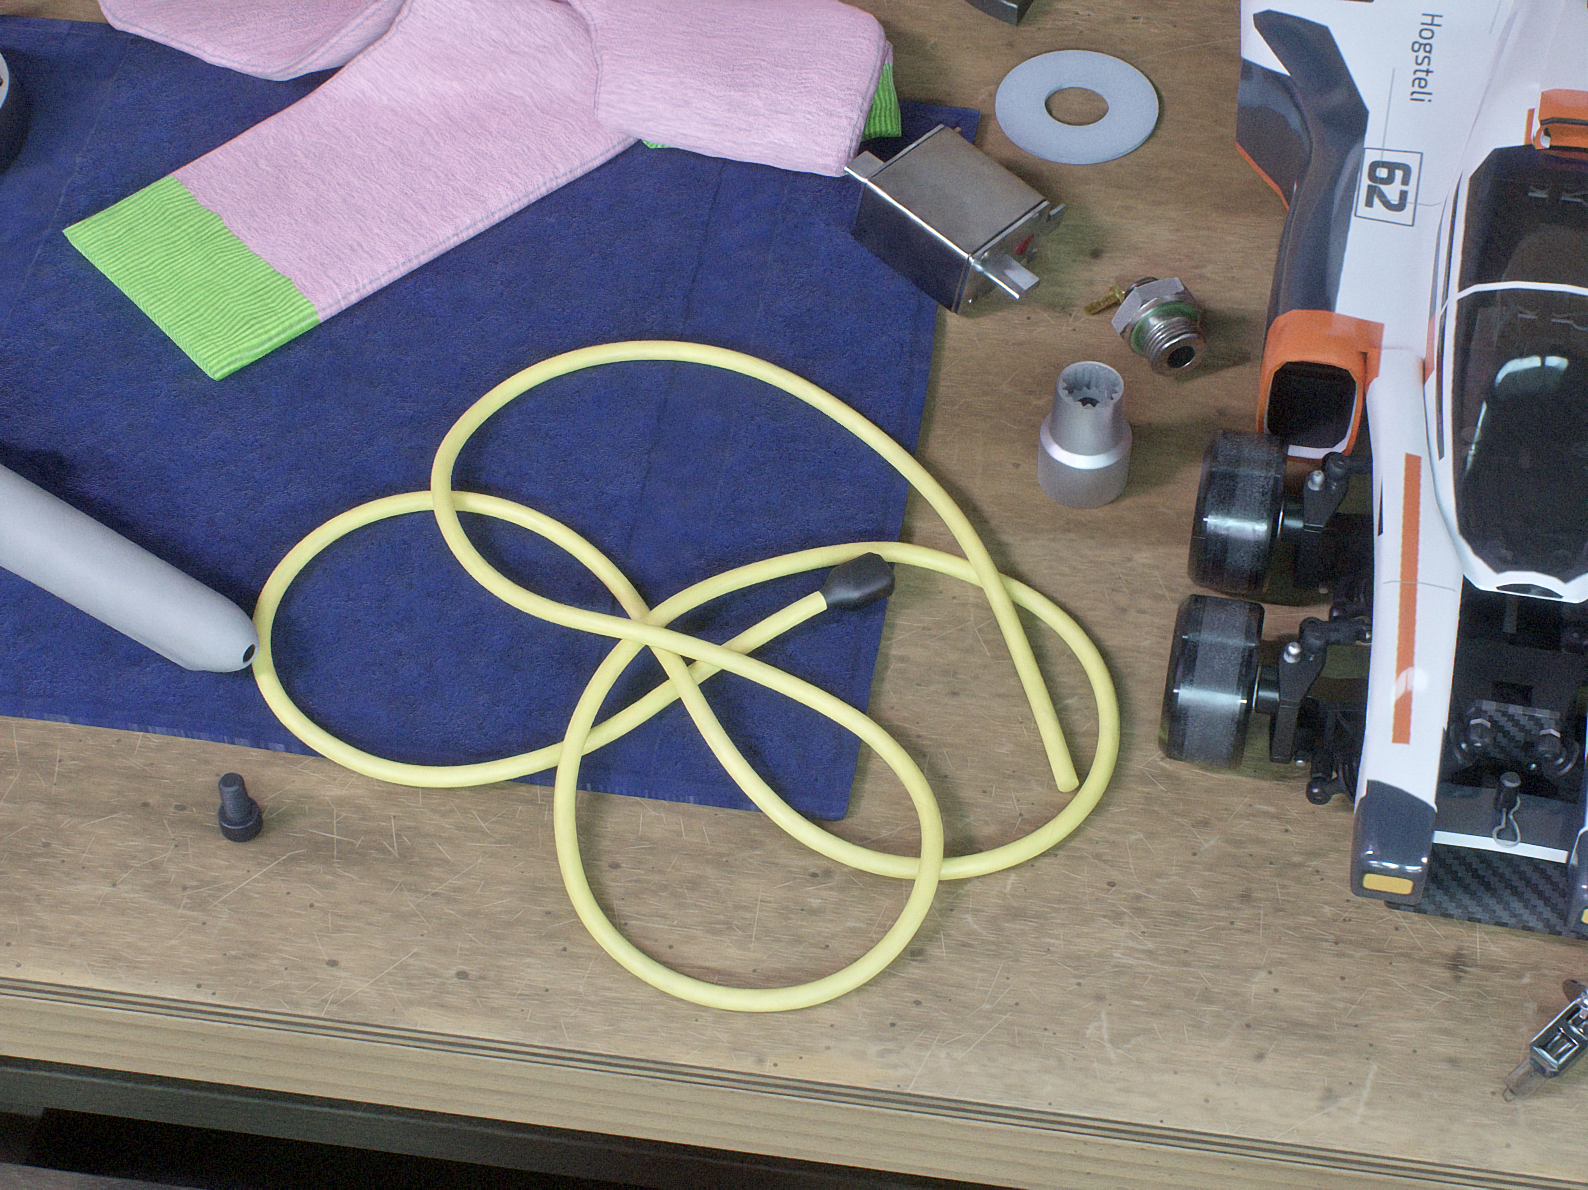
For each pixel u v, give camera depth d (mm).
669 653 982
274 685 983
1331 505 981
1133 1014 916
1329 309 1008
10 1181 1630
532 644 1000
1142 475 1048
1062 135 1150
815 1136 929
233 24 1181
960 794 966
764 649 998
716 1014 917
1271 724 963
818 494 1039
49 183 1138
